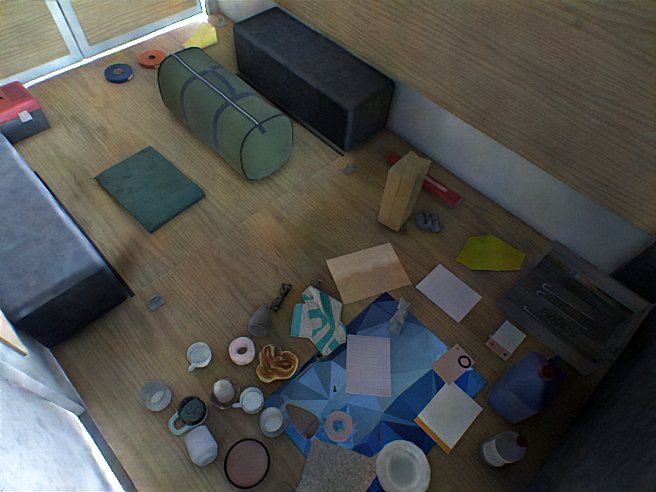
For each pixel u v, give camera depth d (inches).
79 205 79.02
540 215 77.72
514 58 64.64
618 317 68.41
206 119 79.53
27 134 87.35
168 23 112.16
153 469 55.88
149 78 100.25
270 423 59.07
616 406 52.48
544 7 57.90
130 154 86.63
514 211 81.55
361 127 85.69
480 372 64.65
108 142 88.23
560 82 61.75
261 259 74.13
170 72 83.05
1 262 58.44
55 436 48.55
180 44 108.22
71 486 43.08
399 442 57.48
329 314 66.78
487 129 75.09
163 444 57.53
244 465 55.64
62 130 89.58
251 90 81.23
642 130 57.62
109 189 79.90
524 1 59.28
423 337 67.33
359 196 82.93
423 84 79.82
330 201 81.95
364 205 81.74
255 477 54.60
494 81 69.07
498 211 82.21
